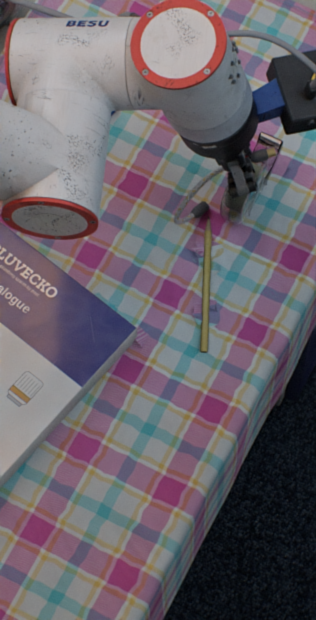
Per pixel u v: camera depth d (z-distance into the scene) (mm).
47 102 1358
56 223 1364
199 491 1615
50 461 1626
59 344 1636
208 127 1434
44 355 1632
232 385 1655
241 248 1713
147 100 1381
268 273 1703
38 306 1651
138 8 1818
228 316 1683
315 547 2558
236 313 1686
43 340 1638
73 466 1624
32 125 1328
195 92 1356
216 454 1629
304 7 1821
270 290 1695
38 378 1623
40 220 1361
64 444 1633
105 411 1646
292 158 1752
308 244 1713
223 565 2546
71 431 1638
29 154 1320
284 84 1504
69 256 1706
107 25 1381
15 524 1602
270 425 2629
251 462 2607
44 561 1590
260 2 1822
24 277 1662
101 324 1645
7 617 1570
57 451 1630
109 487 1617
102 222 1722
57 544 1596
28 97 1370
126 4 1819
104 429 1639
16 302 1652
